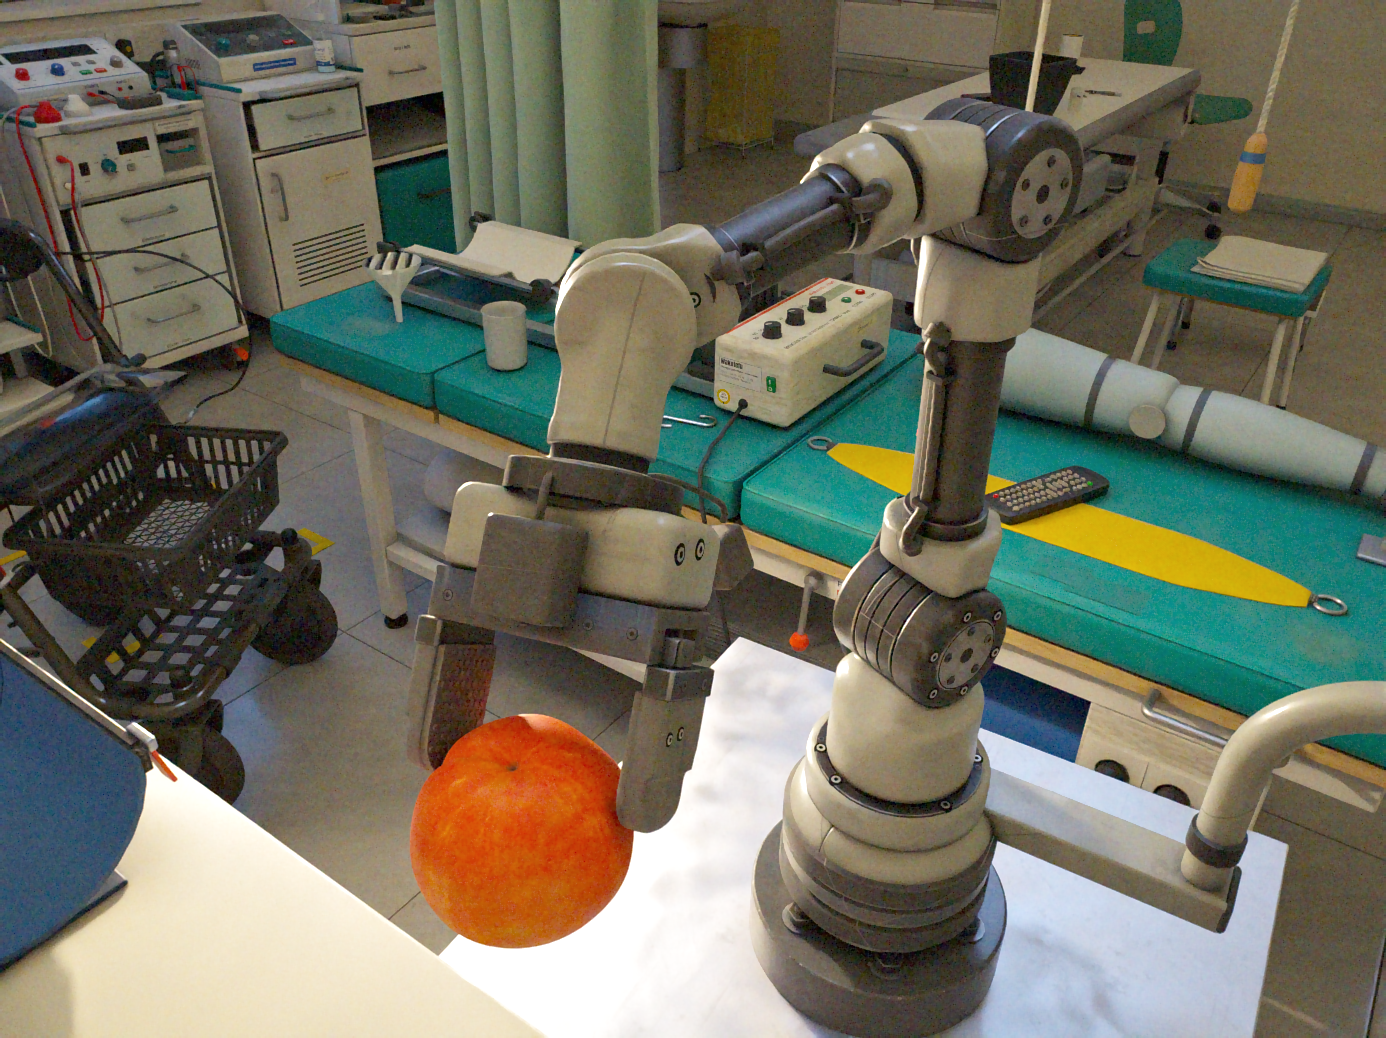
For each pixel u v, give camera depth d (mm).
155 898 609
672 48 5055
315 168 3278
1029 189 484
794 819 712
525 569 377
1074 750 1492
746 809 887
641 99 2310
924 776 650
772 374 1553
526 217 2413
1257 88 4780
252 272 3338
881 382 1760
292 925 595
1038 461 1527
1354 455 1402
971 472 576
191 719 1665
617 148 2305
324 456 2853
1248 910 808
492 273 1877
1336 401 3223
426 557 2093
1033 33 5220
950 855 671
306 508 2628
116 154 2788
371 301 2033
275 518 2587
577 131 2237
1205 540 1356
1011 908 806
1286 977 1558
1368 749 1112
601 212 2332
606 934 783
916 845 661
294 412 3073
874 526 1377
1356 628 1204
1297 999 1528
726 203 4961
